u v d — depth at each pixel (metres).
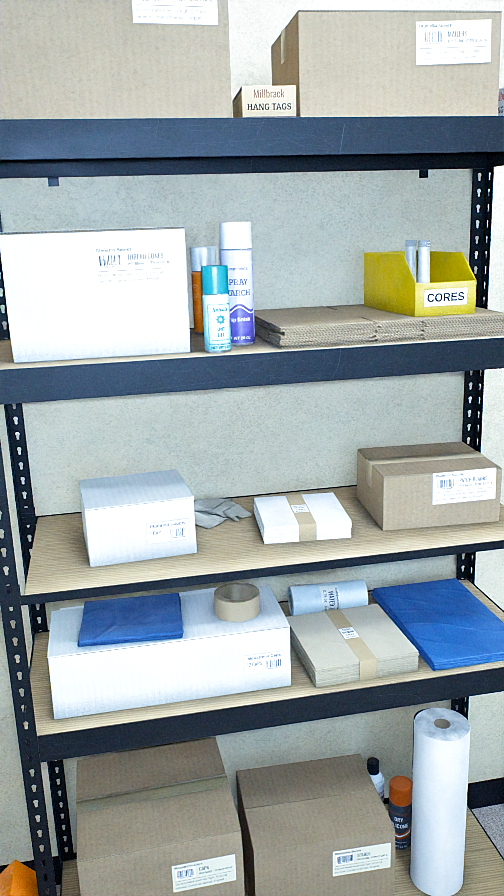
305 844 1.913
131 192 1.822
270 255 1.924
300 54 1.461
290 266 1.941
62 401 1.914
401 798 2.172
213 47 1.397
